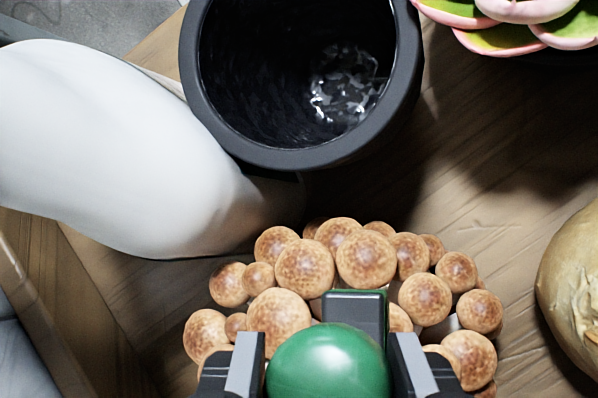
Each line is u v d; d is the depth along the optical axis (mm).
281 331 249
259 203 290
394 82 251
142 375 369
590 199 321
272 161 262
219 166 259
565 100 325
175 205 243
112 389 342
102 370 344
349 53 342
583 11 229
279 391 164
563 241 283
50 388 336
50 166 210
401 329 252
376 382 162
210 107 269
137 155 231
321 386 161
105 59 269
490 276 332
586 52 238
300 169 259
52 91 214
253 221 292
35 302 338
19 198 213
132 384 357
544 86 328
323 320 209
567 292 275
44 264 359
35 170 208
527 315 327
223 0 278
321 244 267
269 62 322
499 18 222
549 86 327
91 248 388
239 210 273
